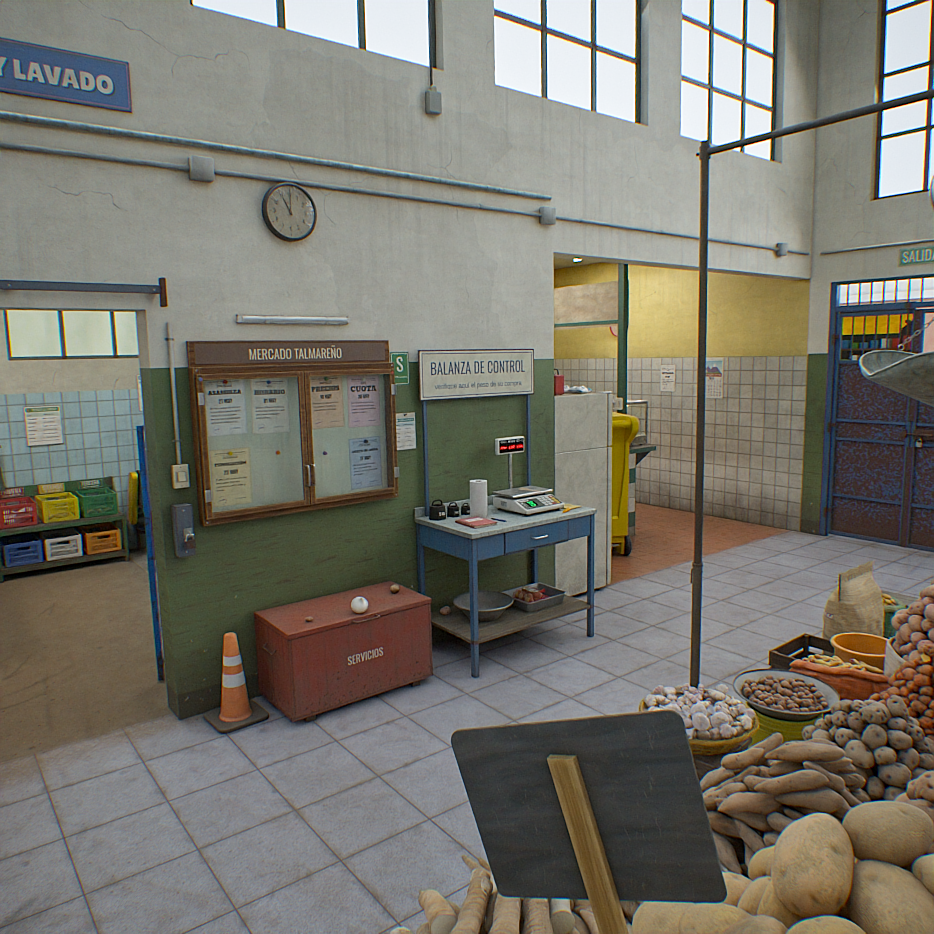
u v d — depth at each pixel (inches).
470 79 178.12
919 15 247.24
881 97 259.07
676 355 336.80
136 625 205.71
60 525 257.70
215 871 105.14
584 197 205.42
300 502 158.12
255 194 149.08
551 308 202.01
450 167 177.21
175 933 93.48
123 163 133.59
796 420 294.41
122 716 152.35
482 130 181.85
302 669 146.42
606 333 368.52
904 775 85.16
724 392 319.08
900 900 24.01
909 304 255.83
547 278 200.00
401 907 97.68
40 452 267.41
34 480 267.12
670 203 228.20
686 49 231.48
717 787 81.40
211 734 144.54
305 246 156.81
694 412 332.31
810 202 278.19
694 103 236.46
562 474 212.79
